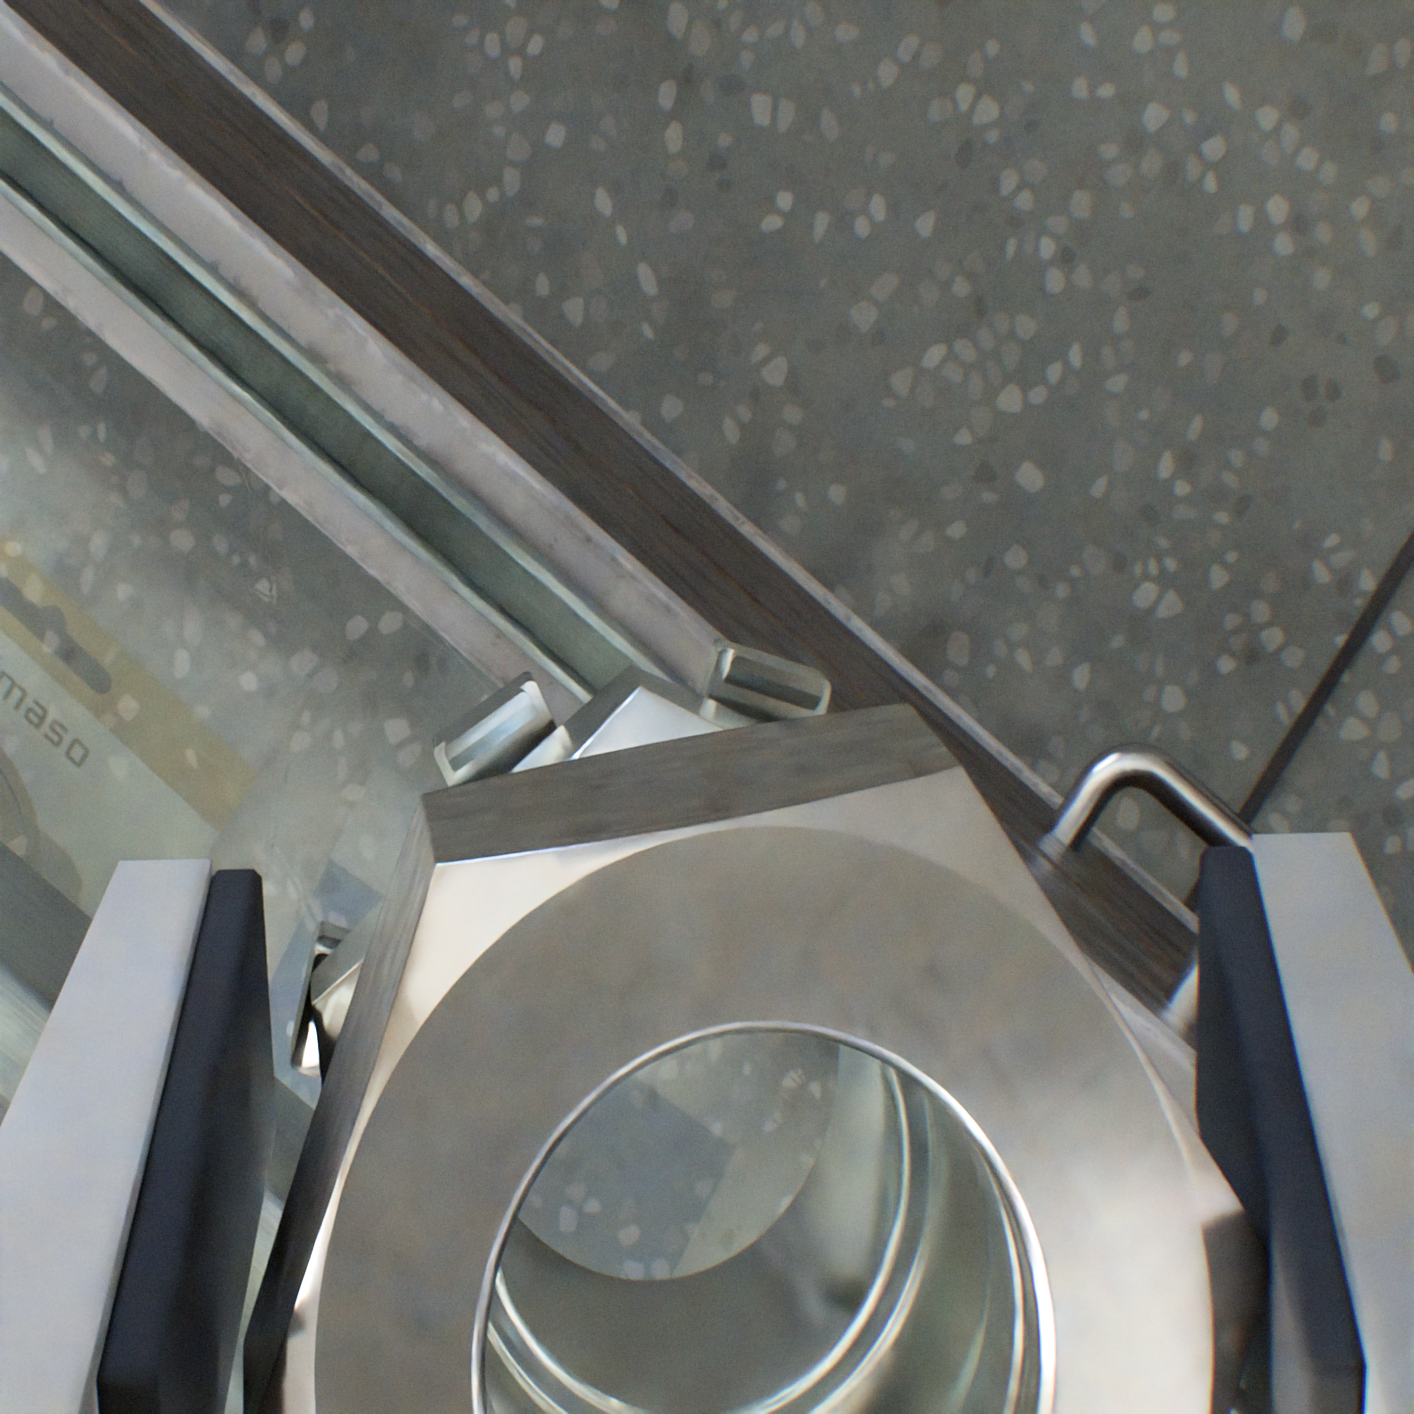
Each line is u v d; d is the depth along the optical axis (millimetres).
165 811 736
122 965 154
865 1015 133
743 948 133
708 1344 165
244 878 160
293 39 1135
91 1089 146
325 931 163
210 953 155
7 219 715
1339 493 1149
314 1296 134
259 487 728
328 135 1139
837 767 137
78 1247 137
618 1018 133
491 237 1142
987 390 1146
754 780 137
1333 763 1159
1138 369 1145
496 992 133
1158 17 1131
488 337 964
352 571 730
